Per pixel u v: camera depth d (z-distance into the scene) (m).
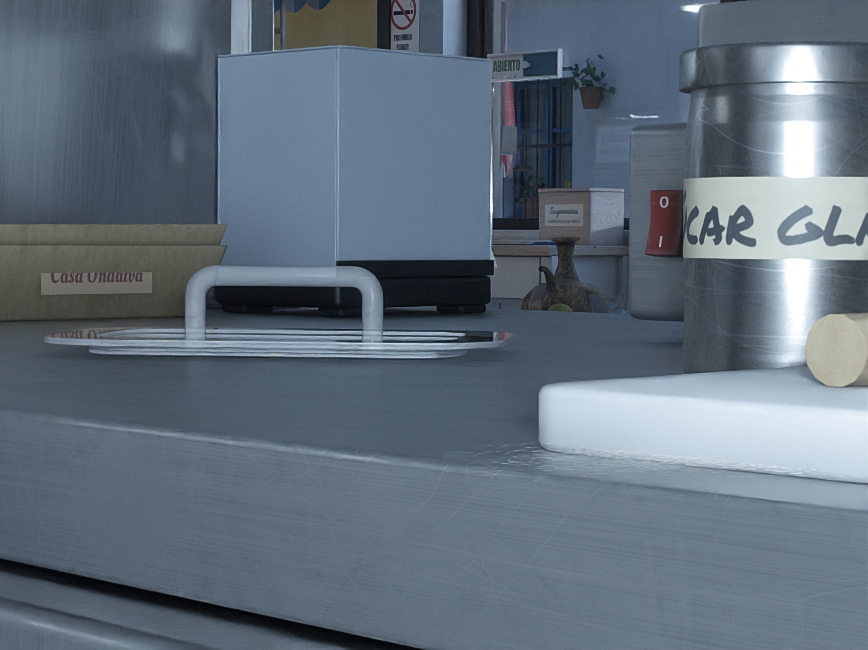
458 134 1.230
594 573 0.399
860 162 0.611
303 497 0.462
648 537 0.389
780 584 0.368
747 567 0.373
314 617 0.460
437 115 1.217
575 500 0.403
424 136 1.210
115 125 1.277
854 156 0.610
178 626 0.536
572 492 0.403
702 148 0.628
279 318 1.154
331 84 1.164
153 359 0.771
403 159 1.198
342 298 1.165
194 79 1.312
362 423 0.515
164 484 0.499
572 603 0.404
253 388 0.630
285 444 0.467
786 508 0.366
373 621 0.446
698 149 0.630
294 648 0.508
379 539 0.444
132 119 1.285
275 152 1.199
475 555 0.423
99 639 0.536
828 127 0.608
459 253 1.234
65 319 1.115
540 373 0.706
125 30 1.272
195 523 0.491
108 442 0.516
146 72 1.287
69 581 0.604
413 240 1.206
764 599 0.370
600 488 0.398
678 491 0.385
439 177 1.220
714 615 0.378
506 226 6.409
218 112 1.234
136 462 0.507
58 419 0.532
